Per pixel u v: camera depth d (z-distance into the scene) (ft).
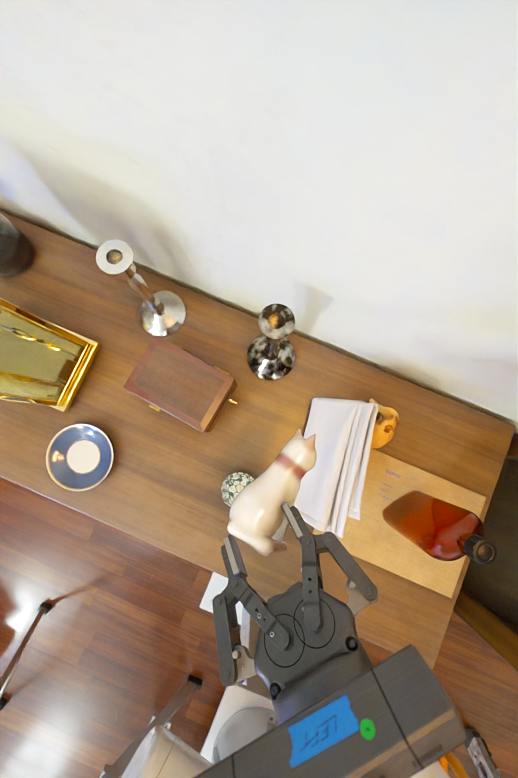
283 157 0.842
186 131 0.892
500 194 0.702
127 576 4.652
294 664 0.689
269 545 0.906
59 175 1.417
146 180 1.187
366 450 1.630
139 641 4.562
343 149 0.752
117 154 1.112
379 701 0.410
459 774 0.439
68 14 0.714
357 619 1.853
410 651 0.441
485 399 1.873
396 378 2.004
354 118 0.675
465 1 0.460
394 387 1.998
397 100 0.612
